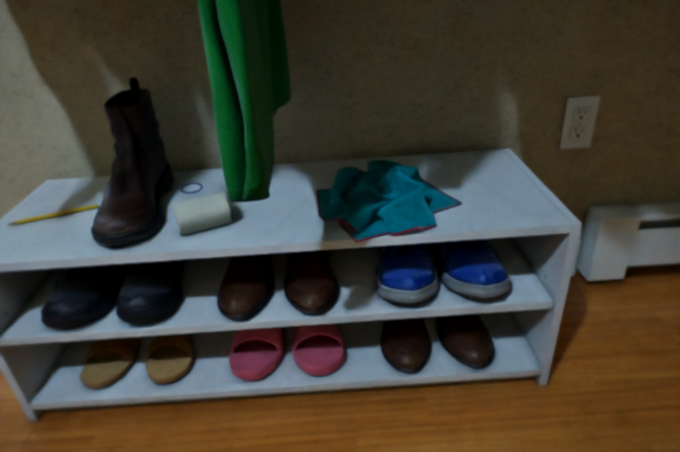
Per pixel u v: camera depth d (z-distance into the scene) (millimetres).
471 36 942
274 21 800
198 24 915
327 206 843
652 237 1109
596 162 1083
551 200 823
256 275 883
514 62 969
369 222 790
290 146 1041
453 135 1041
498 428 854
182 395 909
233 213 851
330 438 857
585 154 1073
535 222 763
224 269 980
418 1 908
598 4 921
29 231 838
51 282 976
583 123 1031
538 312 905
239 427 888
